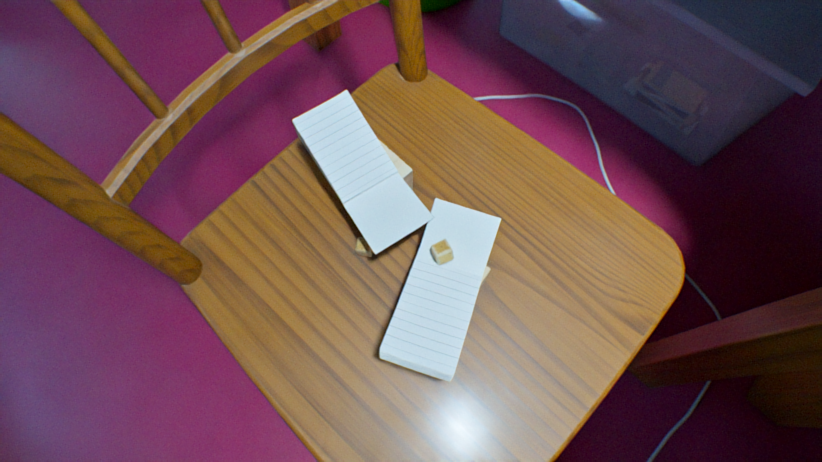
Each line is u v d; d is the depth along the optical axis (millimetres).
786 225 948
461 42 1132
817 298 445
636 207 967
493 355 425
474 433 401
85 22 280
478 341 430
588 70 1088
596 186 486
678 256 457
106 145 1041
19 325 887
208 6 344
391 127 515
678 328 873
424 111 522
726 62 1046
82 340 875
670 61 1091
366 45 1132
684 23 1092
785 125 1044
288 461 797
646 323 433
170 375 852
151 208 979
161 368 856
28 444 804
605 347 426
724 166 1003
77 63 1137
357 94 532
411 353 353
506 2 1184
